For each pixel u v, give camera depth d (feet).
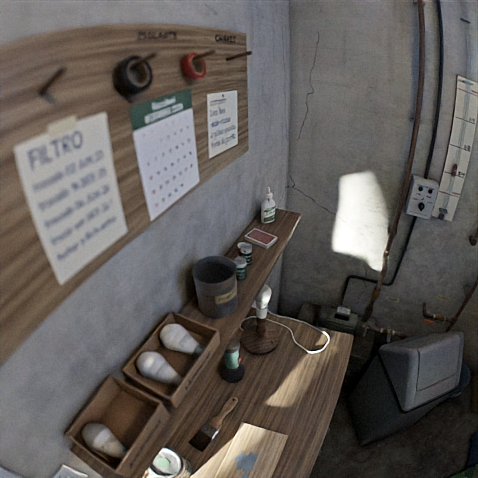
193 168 1.960
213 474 2.026
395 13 2.408
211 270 2.370
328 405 2.619
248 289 2.513
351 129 3.691
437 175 3.415
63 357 1.231
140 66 1.169
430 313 4.360
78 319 1.321
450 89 2.658
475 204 3.286
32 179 0.887
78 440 1.235
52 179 0.981
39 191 0.933
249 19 2.154
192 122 1.800
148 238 1.772
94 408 1.399
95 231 1.282
